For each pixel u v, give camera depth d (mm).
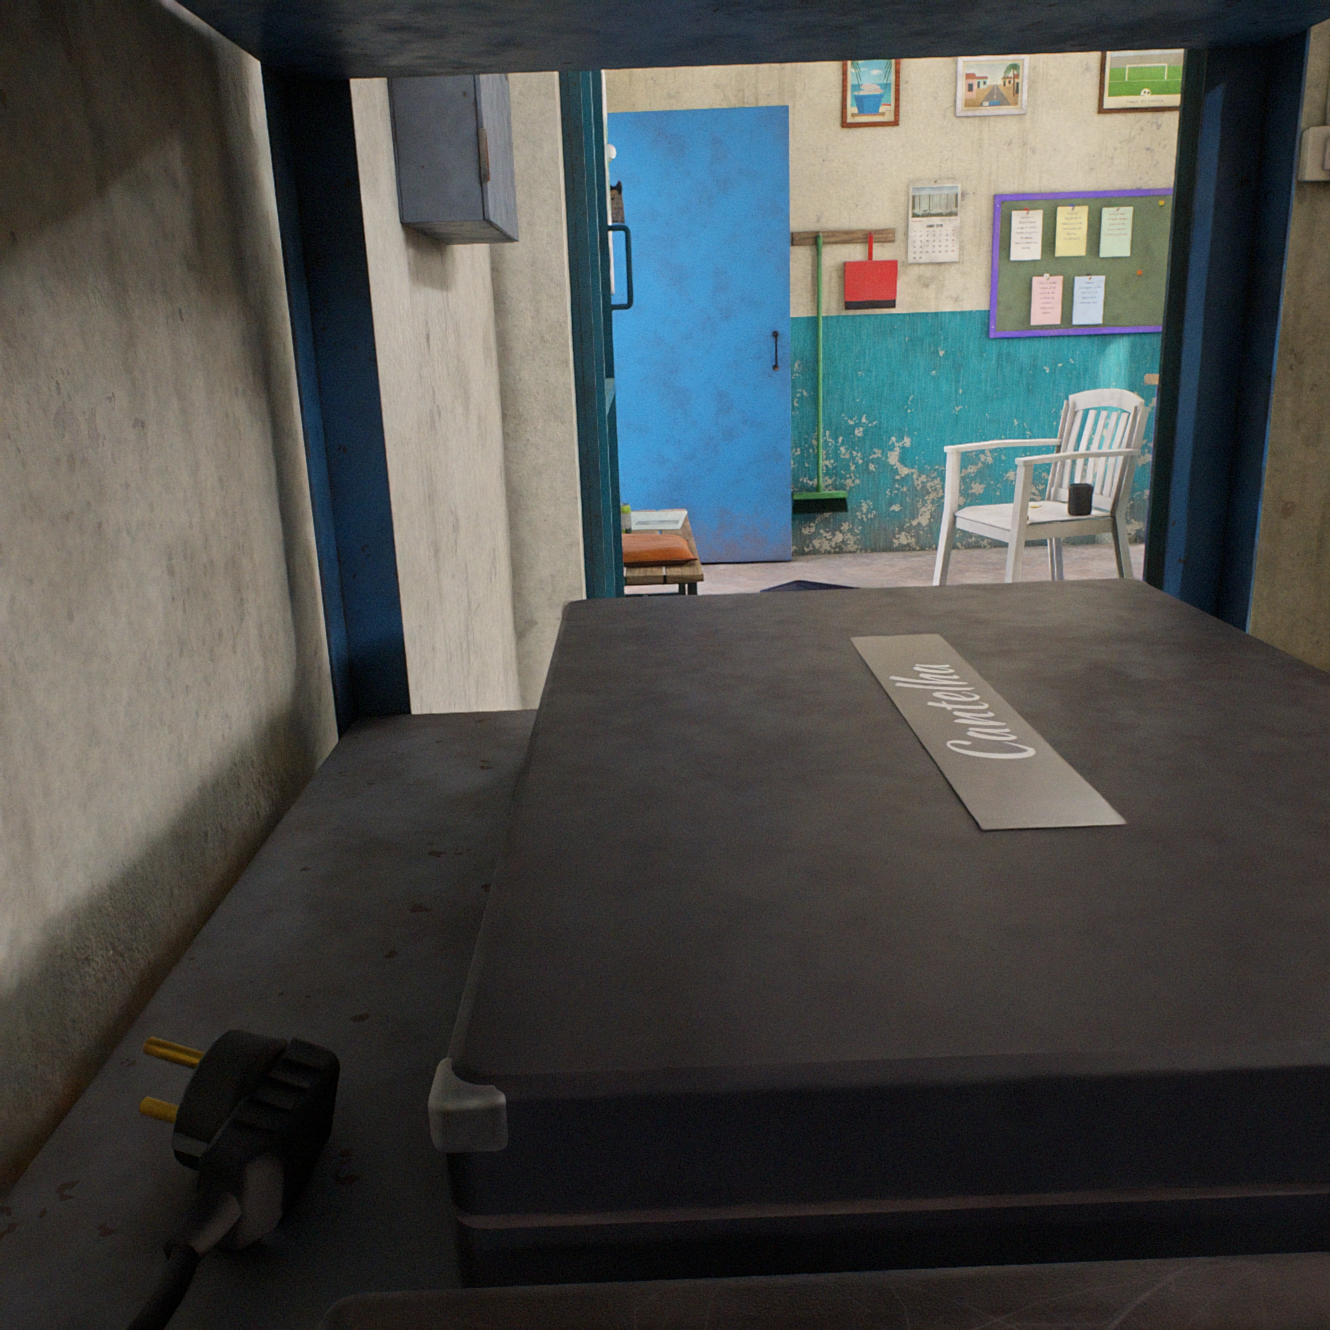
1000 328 5694
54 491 392
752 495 5730
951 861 302
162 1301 244
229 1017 381
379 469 649
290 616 645
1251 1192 228
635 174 5345
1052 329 5693
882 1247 229
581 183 1683
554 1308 143
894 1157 223
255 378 602
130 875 437
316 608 697
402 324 987
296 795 643
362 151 864
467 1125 219
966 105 5429
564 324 1639
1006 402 5801
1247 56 600
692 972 255
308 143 604
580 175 1680
